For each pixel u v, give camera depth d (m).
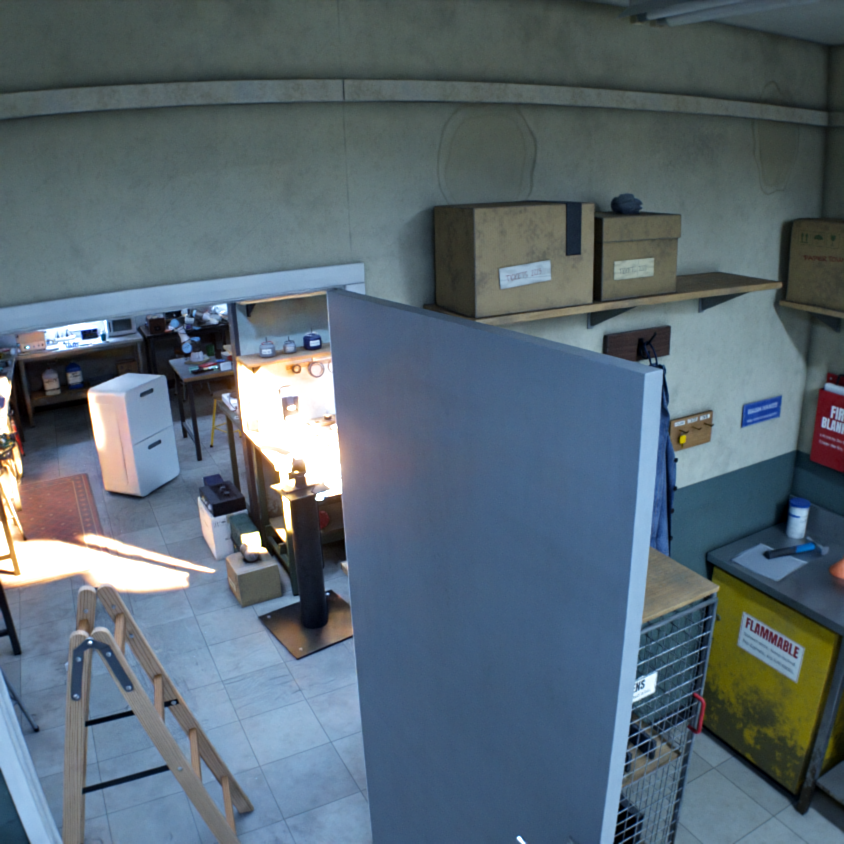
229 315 4.372
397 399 1.644
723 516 2.850
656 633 2.860
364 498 1.901
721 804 2.689
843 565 2.600
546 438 1.232
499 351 1.293
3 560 4.537
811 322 2.791
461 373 1.408
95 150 1.513
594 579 1.197
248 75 1.613
